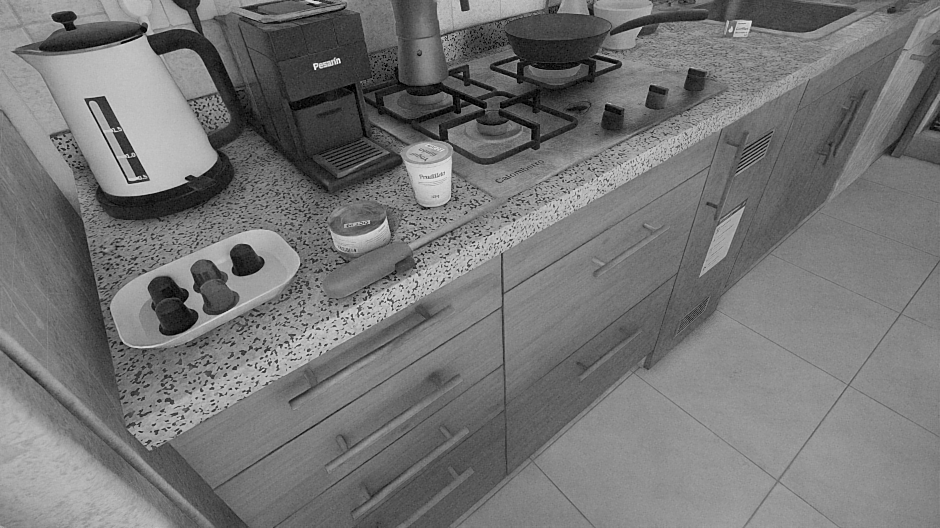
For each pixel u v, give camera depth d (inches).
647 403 54.36
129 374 16.70
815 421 51.50
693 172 37.32
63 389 14.93
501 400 35.15
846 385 54.78
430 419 29.88
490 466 40.05
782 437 50.28
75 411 15.42
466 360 29.19
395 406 26.70
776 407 53.07
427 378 27.40
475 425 34.40
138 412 15.43
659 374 57.38
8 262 15.91
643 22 34.96
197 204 25.52
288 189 26.49
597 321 39.59
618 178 27.17
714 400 54.19
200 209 25.31
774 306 65.06
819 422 51.39
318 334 18.27
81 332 19.11
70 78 20.93
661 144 28.48
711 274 54.62
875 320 62.14
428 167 22.36
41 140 28.55
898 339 59.52
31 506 13.44
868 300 64.98
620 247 35.45
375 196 25.38
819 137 55.64
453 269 21.61
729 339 60.99
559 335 36.12
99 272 21.45
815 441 49.74
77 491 14.13
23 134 27.91
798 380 55.65
